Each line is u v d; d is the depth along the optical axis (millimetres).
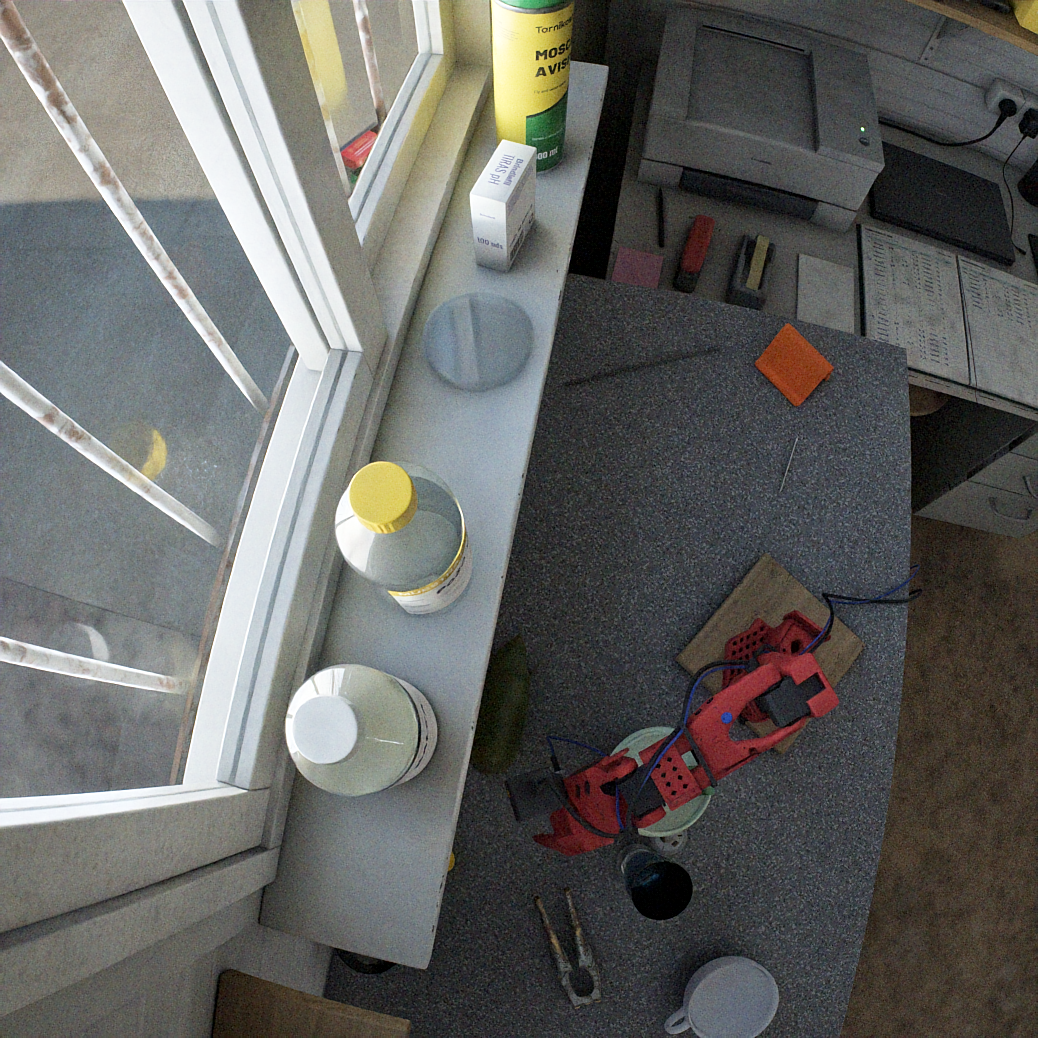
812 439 876
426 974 686
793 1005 672
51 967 186
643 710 778
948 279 1131
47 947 185
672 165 1123
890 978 1435
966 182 1197
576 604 812
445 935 701
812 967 686
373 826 463
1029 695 1649
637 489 853
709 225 1099
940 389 1090
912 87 1174
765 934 700
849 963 686
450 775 475
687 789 515
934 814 1563
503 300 585
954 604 1726
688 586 819
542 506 846
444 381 561
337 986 678
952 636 1700
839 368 909
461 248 601
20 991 165
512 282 590
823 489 857
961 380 1068
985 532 1787
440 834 463
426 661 498
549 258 598
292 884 448
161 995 294
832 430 881
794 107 1041
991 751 1607
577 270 1996
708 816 743
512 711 717
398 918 444
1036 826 1540
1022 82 1046
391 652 499
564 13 456
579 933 670
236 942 405
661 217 1149
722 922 706
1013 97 1051
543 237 605
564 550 830
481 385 561
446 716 487
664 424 879
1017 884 1493
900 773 1597
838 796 747
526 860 728
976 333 1096
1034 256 1170
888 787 749
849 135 1000
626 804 550
